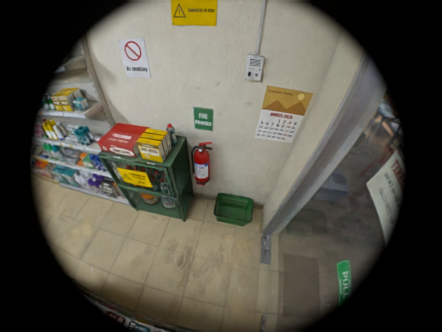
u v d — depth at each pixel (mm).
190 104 1210
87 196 2076
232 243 1783
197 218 1967
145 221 1905
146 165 1213
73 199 2025
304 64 872
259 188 1787
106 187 1786
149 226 1866
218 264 1629
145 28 874
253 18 761
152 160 1225
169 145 1275
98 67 1100
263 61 884
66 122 1533
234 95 1098
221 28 824
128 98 1265
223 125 1289
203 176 1554
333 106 773
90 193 1978
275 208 1507
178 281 1499
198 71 1024
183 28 852
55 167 1910
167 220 1930
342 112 711
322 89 914
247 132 1293
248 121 1221
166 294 1412
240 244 1778
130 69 1079
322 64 847
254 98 1086
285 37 795
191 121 1320
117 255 1615
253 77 960
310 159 991
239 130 1294
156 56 993
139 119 1405
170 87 1139
